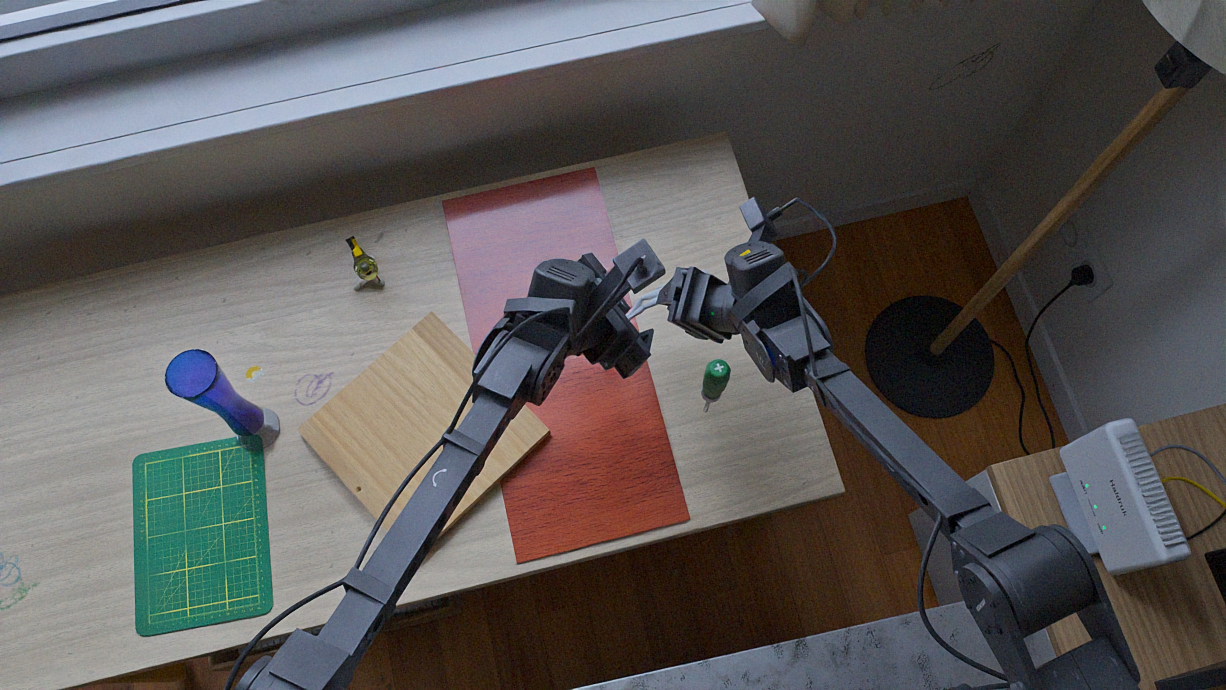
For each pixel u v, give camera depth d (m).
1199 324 1.439
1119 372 1.679
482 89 1.310
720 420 1.267
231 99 1.226
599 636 1.766
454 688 1.736
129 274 1.341
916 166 1.894
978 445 1.887
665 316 1.317
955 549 0.746
